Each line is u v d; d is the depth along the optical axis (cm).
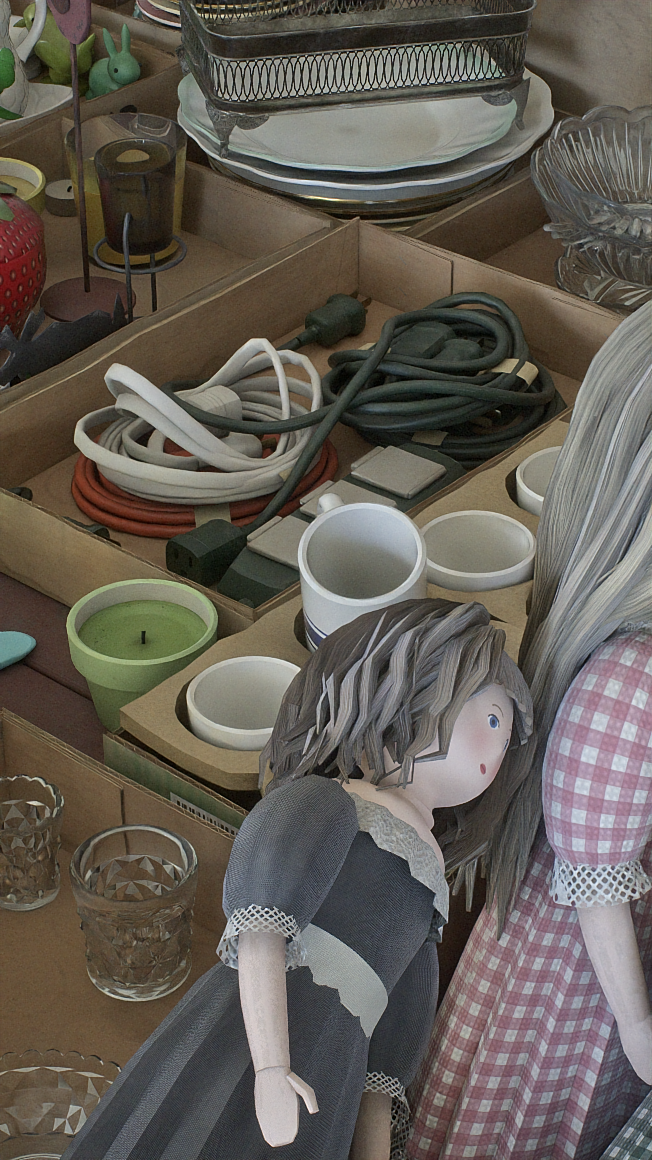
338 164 206.6
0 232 191.0
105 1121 90.4
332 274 200.7
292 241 204.9
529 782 106.7
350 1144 98.3
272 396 185.6
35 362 183.3
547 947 108.1
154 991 141.9
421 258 198.0
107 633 160.4
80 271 207.1
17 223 192.2
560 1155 109.8
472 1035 109.8
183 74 216.8
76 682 164.8
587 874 104.3
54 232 212.5
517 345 186.4
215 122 205.0
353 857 97.0
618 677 102.9
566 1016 108.0
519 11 205.0
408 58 205.0
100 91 227.7
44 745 148.1
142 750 147.6
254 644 152.9
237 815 143.3
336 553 152.3
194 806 145.5
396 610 102.5
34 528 169.7
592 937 105.1
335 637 103.5
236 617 160.4
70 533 167.5
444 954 119.1
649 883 105.0
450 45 222.7
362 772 106.5
